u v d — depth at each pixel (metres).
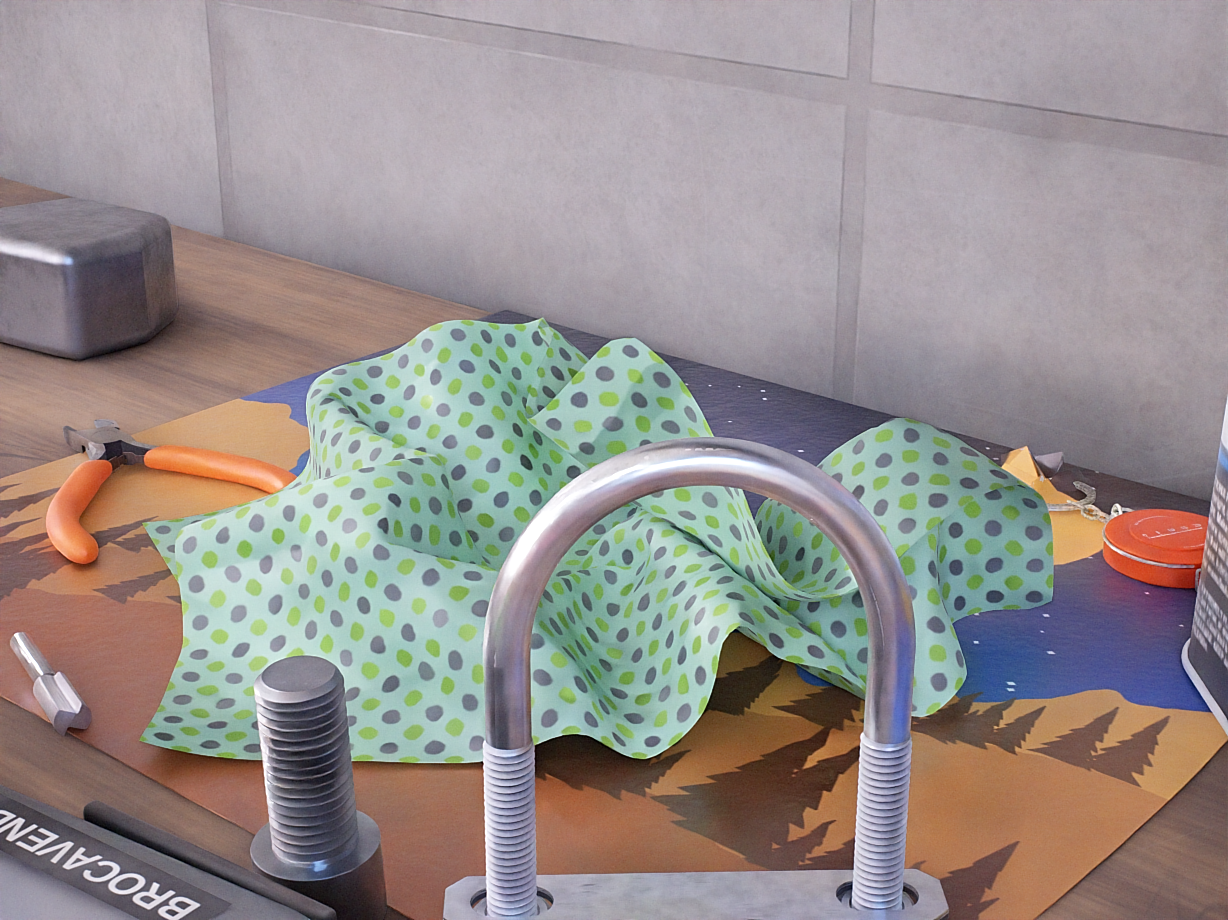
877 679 0.419
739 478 0.399
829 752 0.537
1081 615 0.615
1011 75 0.720
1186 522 0.654
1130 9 0.683
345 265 0.993
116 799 0.516
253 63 0.994
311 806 0.445
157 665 0.583
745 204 0.816
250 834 0.501
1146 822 0.507
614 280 0.876
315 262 1.007
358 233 0.979
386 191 0.957
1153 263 0.705
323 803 0.445
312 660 0.447
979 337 0.761
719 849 0.493
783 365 0.828
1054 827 0.503
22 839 0.395
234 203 1.036
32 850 0.391
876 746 0.424
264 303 0.913
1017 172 0.730
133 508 0.690
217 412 0.778
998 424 0.767
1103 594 0.628
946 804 0.513
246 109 1.008
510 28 0.874
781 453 0.401
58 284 0.820
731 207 0.822
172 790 0.520
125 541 0.665
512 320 0.888
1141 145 0.695
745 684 0.573
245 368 0.829
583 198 0.874
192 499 0.698
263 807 0.511
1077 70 0.703
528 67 0.873
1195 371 0.706
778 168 0.800
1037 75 0.713
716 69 0.806
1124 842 0.499
